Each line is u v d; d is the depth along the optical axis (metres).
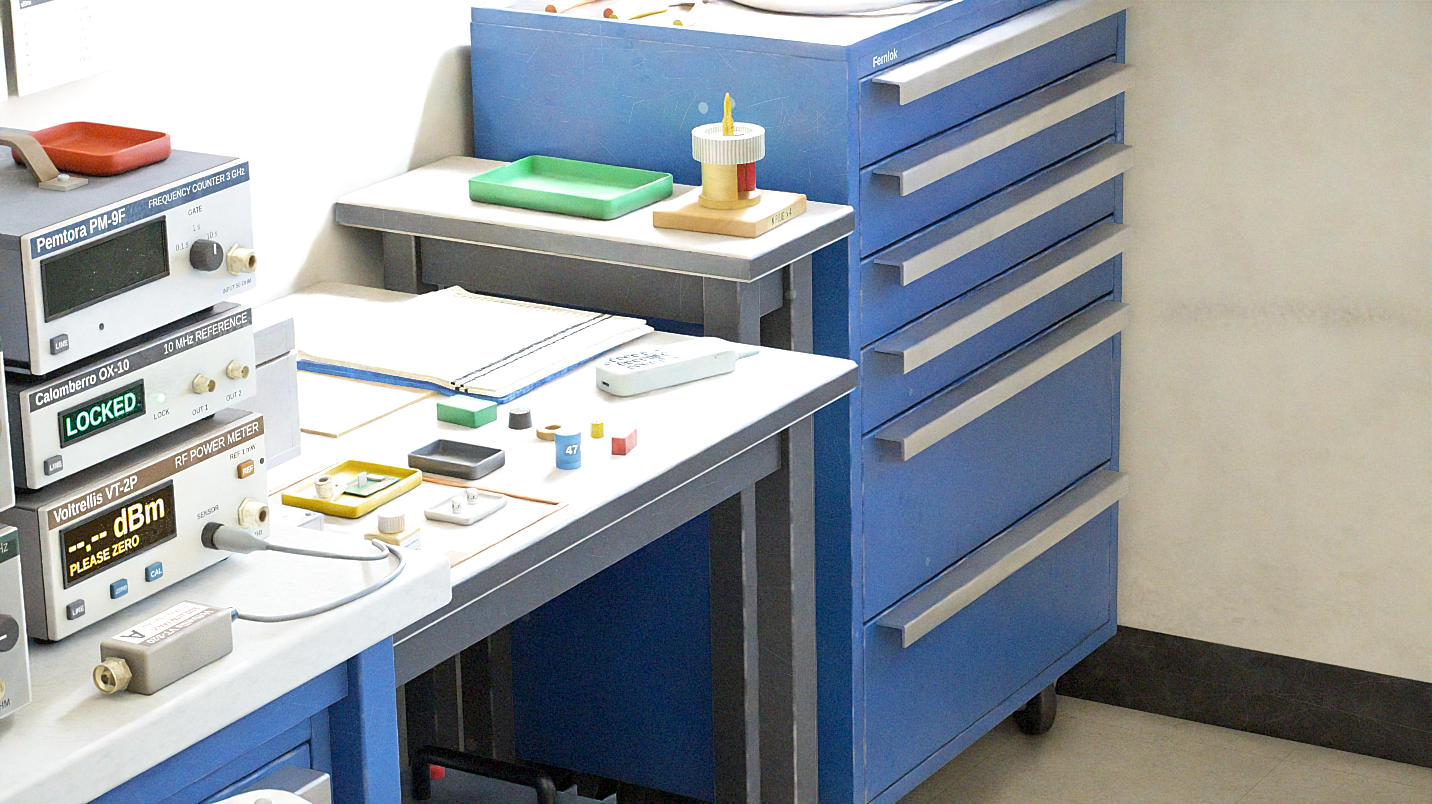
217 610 2.254
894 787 3.758
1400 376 4.026
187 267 2.315
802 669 3.304
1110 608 4.187
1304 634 4.178
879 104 3.515
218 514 2.382
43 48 3.116
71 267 2.214
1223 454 4.168
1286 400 4.107
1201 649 4.250
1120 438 4.232
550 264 3.463
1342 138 3.984
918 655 3.763
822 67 3.462
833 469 3.583
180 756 2.268
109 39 3.189
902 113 3.559
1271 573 4.178
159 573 2.331
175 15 3.290
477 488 2.922
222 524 2.374
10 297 2.197
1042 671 4.048
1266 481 4.149
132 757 2.162
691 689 3.750
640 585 3.748
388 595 2.372
